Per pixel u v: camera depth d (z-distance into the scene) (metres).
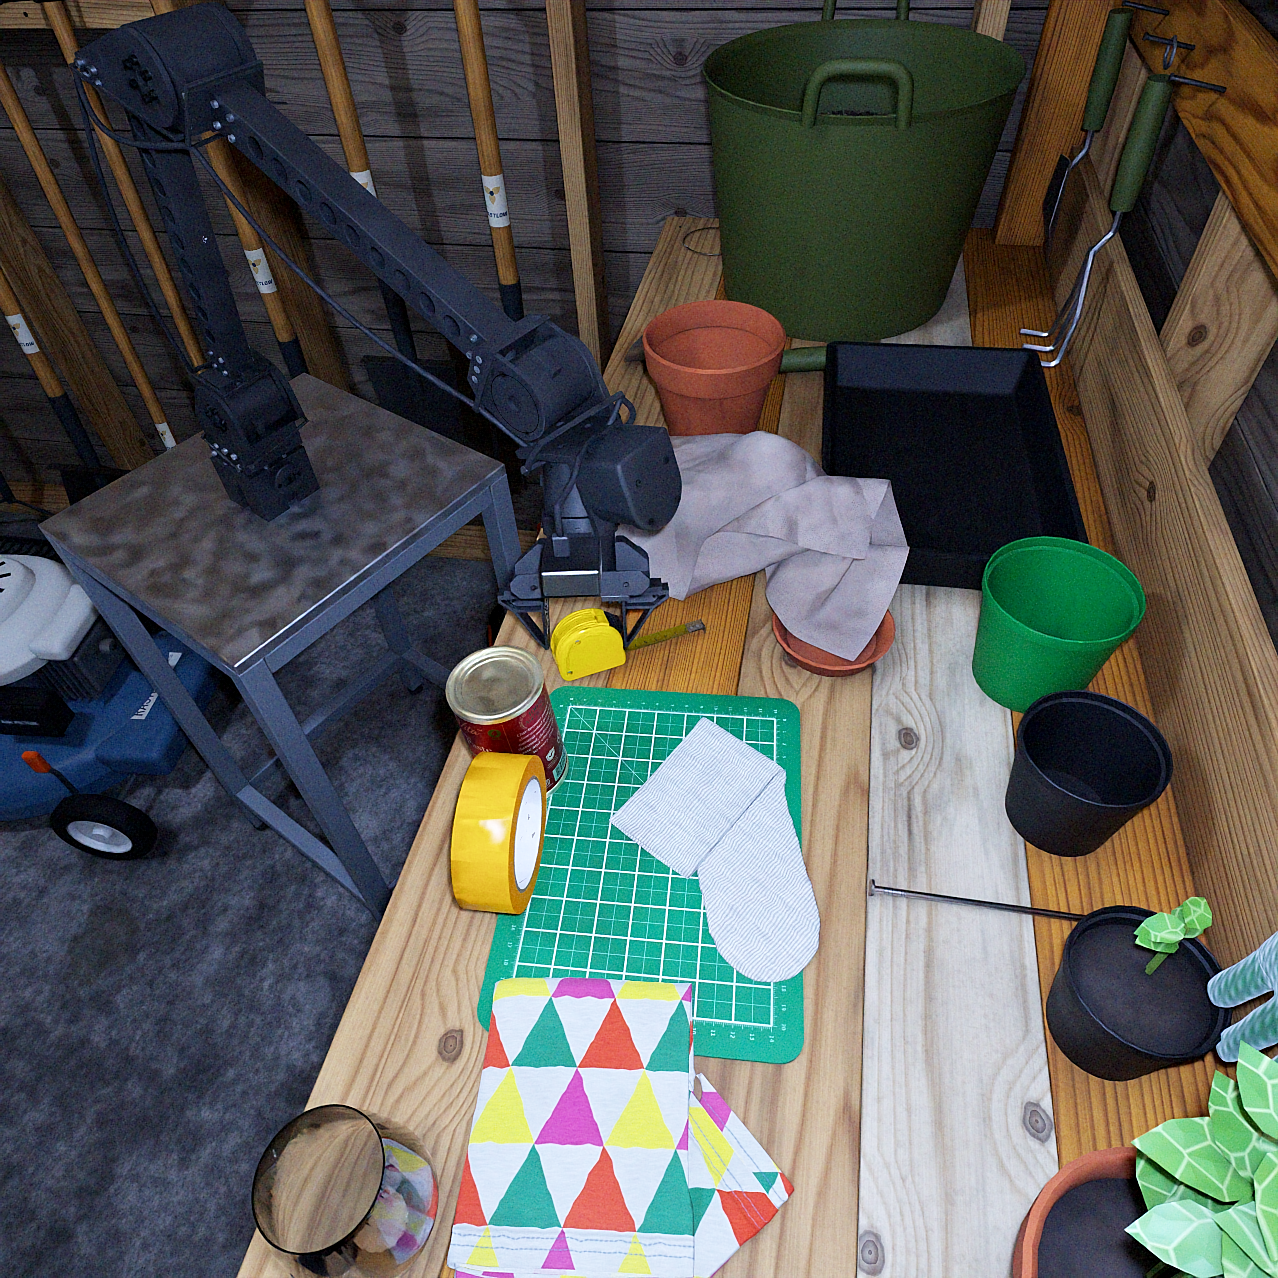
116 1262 1.241
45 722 1.577
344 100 1.380
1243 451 0.872
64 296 1.938
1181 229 1.090
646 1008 0.588
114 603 1.248
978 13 1.214
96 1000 1.492
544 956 0.626
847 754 0.732
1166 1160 0.328
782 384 1.108
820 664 0.768
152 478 1.206
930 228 1.060
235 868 1.648
